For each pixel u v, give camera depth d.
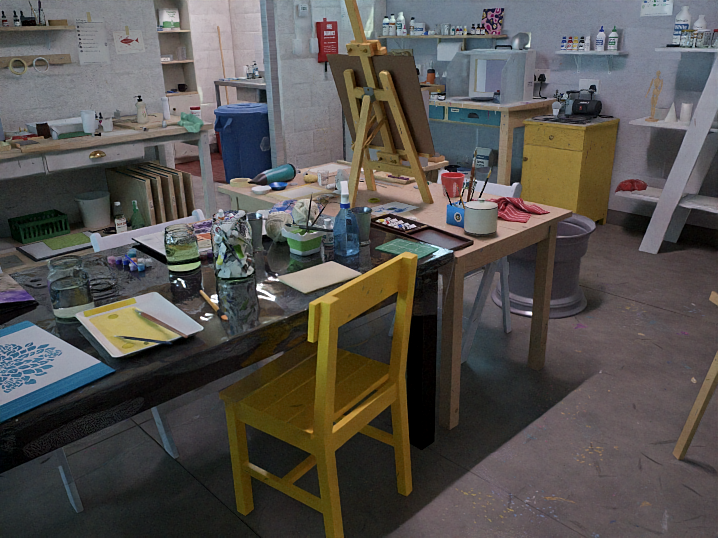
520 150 5.250
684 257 4.152
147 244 2.204
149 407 1.500
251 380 1.976
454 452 2.335
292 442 1.801
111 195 4.509
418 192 2.957
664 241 4.454
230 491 2.168
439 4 5.448
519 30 4.973
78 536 1.991
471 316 2.914
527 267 3.342
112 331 1.603
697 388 2.697
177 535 1.986
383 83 2.525
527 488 2.148
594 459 2.280
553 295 3.358
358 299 1.700
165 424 2.340
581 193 4.465
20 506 2.123
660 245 4.195
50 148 3.518
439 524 2.004
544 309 2.755
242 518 2.048
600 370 2.852
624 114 4.555
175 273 1.989
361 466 2.274
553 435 2.417
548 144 4.497
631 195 4.256
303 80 5.423
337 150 5.888
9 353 1.509
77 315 1.670
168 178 4.157
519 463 2.269
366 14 5.724
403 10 5.741
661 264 4.046
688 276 3.850
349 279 1.910
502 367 2.897
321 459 1.734
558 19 4.718
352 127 2.891
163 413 2.343
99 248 2.318
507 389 2.724
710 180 4.259
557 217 2.549
